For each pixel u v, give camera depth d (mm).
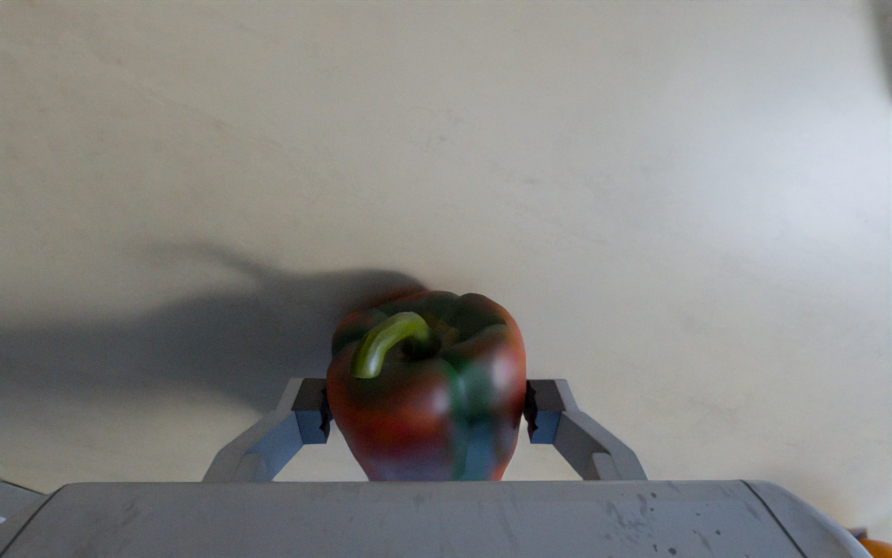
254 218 160
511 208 169
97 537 86
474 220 169
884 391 237
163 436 199
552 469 236
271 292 173
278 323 180
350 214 163
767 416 236
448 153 157
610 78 152
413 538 88
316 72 141
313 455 213
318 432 136
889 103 166
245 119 145
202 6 130
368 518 91
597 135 160
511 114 153
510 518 92
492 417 129
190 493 96
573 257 181
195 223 158
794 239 188
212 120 144
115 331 174
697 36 149
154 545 85
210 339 180
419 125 152
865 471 267
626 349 205
